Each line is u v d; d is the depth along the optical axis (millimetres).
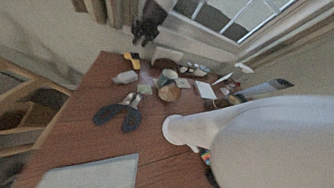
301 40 452
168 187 191
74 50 474
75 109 226
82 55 511
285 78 798
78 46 455
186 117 214
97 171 167
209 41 575
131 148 213
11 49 430
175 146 252
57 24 354
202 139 141
